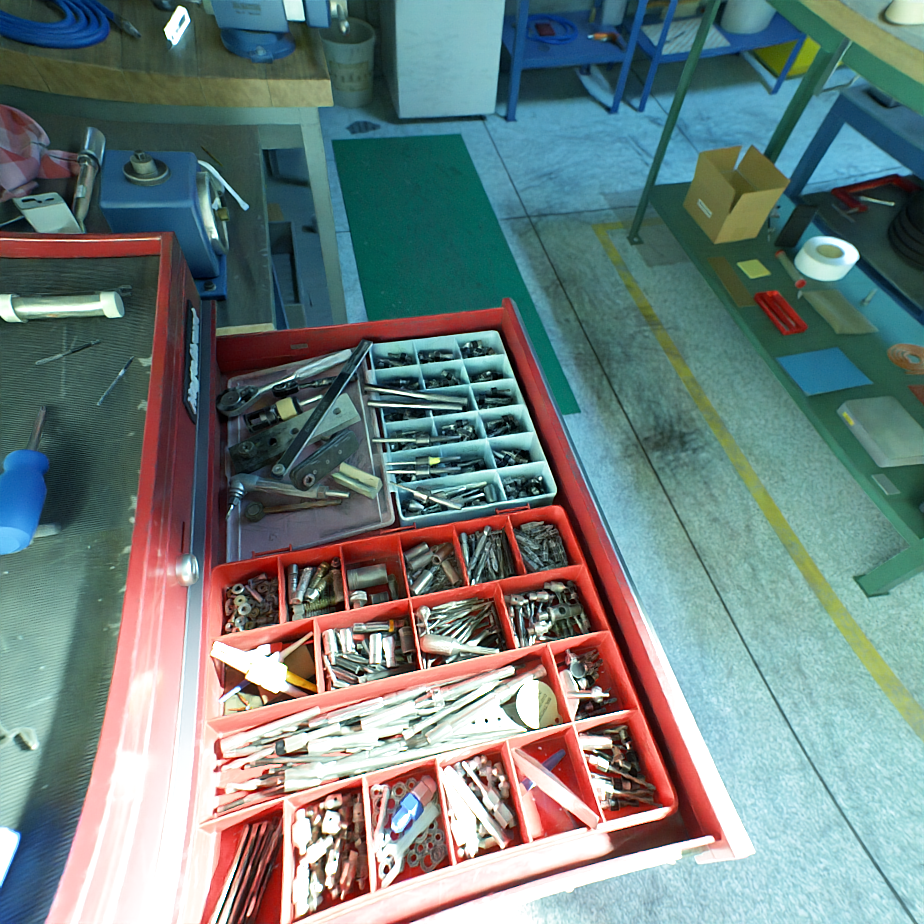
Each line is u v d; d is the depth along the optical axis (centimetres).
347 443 63.2
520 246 243.0
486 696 50.8
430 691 51.5
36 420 50.7
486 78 285.5
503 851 43.3
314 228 208.9
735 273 201.6
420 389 73.3
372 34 291.3
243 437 68.6
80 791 36.4
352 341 74.9
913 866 127.8
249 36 118.8
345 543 56.8
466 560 58.4
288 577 56.7
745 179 215.2
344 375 69.6
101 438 50.9
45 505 47.0
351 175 265.4
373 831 46.8
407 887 42.3
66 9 117.2
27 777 36.9
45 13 117.7
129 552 45.0
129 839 36.3
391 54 282.2
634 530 166.3
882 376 175.7
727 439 187.7
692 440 186.8
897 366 178.3
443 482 62.9
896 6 140.2
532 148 289.4
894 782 134.9
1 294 59.8
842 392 171.3
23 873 34.8
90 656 40.6
